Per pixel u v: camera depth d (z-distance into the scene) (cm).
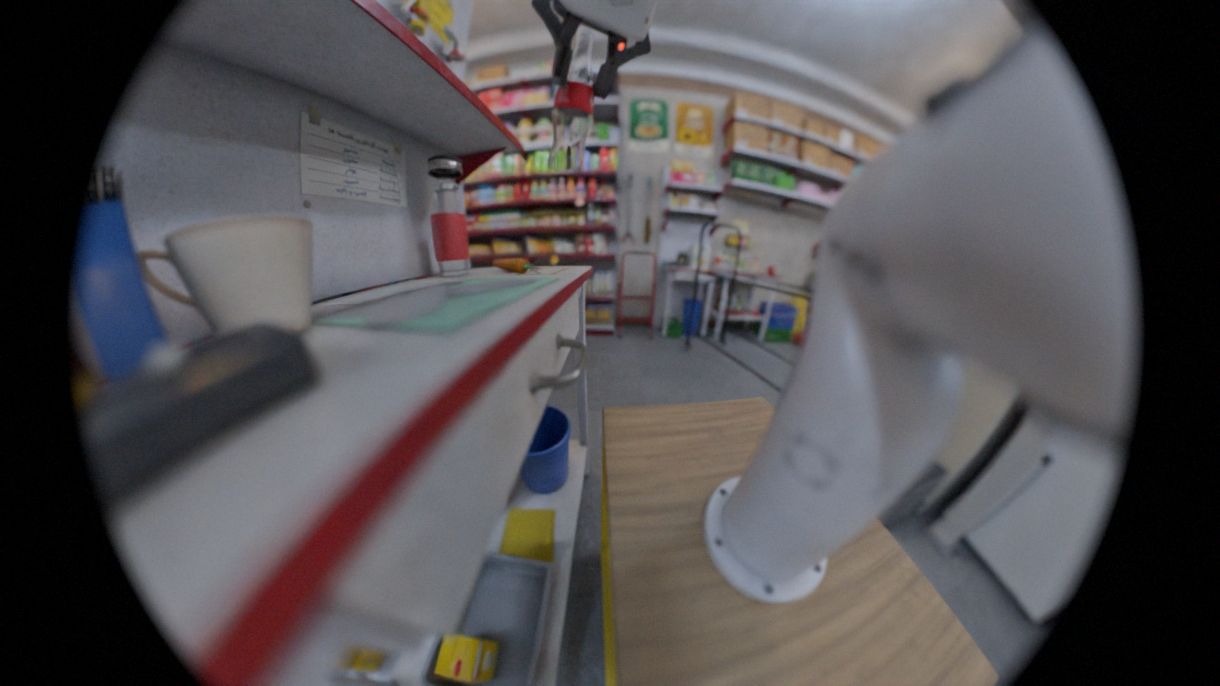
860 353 7.5
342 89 14.3
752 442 26.3
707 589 11.8
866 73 102.8
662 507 19.1
